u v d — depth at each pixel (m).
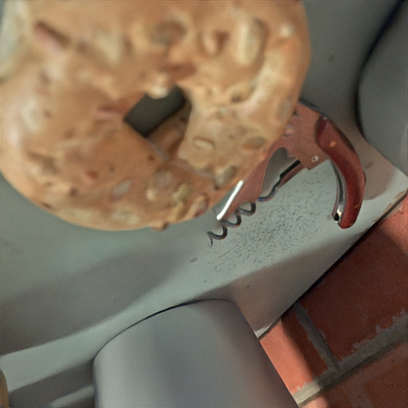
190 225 0.166
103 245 0.152
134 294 0.193
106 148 0.087
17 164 0.079
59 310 0.176
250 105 0.095
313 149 0.142
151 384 0.192
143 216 0.104
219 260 0.202
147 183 0.103
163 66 0.074
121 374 0.204
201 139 0.103
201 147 0.104
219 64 0.079
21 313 0.165
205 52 0.075
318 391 0.300
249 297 0.262
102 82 0.070
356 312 0.268
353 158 0.151
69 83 0.067
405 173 0.143
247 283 0.242
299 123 0.124
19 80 0.067
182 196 0.105
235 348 0.211
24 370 0.209
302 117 0.126
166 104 0.112
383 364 0.250
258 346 0.230
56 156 0.080
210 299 0.237
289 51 0.083
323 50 0.120
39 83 0.066
